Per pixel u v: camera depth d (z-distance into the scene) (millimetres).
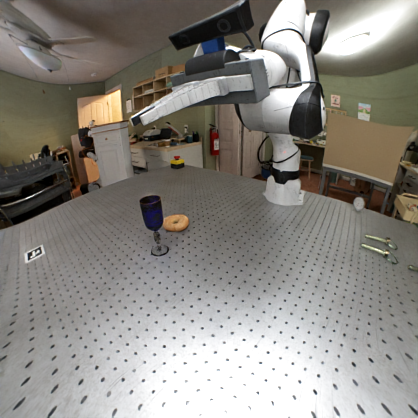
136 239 583
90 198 888
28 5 1355
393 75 2509
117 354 261
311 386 208
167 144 2150
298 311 348
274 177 762
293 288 404
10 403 210
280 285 415
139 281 431
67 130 3361
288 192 756
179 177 1117
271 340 297
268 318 342
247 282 430
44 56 1316
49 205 1681
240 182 1021
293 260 487
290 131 332
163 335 311
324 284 403
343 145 1687
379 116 2845
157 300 385
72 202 853
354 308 324
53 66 1389
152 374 237
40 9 1357
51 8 1327
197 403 199
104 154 2005
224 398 206
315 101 276
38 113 2733
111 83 3442
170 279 441
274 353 273
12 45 1823
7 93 2434
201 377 239
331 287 391
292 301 372
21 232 593
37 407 202
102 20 1366
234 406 195
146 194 903
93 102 3479
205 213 726
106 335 293
